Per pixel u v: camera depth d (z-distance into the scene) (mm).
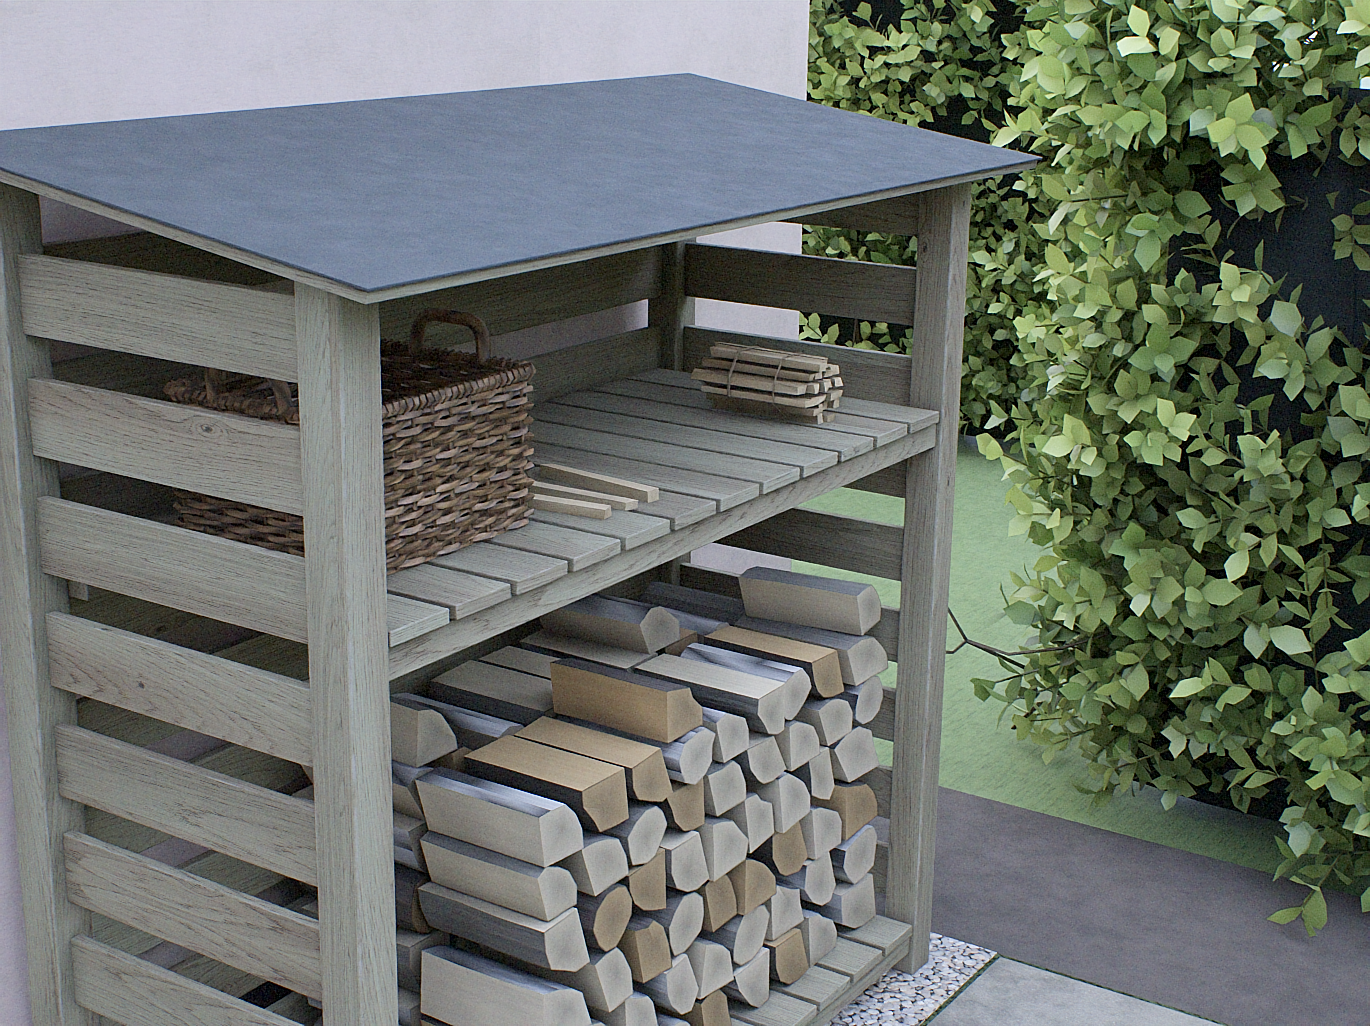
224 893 2279
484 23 2975
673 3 3371
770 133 2922
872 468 2974
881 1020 3257
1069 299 4178
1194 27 3693
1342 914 3658
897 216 3112
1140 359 3746
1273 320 3649
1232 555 3634
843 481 2904
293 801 2186
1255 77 3599
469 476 2367
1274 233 3792
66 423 2244
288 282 2725
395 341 2823
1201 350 3938
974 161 2937
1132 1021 3266
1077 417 3954
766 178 2598
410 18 2839
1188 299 3749
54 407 2249
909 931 3350
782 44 3683
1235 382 3867
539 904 2555
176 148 2286
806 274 3226
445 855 2615
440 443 2309
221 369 2088
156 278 2110
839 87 6647
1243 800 3926
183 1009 2368
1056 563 4264
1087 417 3956
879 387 3199
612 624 3065
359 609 2046
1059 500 3996
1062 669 4292
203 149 2300
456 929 2656
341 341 1957
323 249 1954
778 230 3782
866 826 3306
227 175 2194
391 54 2819
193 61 2520
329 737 2090
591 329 3332
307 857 2185
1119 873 3803
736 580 3439
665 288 3357
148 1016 2409
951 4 6625
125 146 2259
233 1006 2315
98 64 2398
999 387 6728
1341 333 3732
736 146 2785
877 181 2685
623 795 2664
